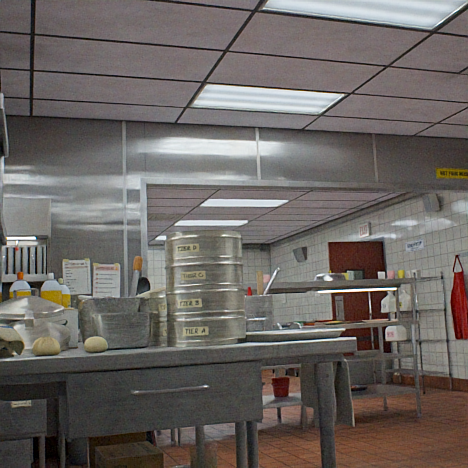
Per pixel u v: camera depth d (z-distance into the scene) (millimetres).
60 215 5542
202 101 5509
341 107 5839
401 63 4873
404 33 4352
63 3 3690
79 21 3921
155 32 4136
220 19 4009
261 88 5279
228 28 4140
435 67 4987
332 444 1837
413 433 5421
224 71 4851
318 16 4039
